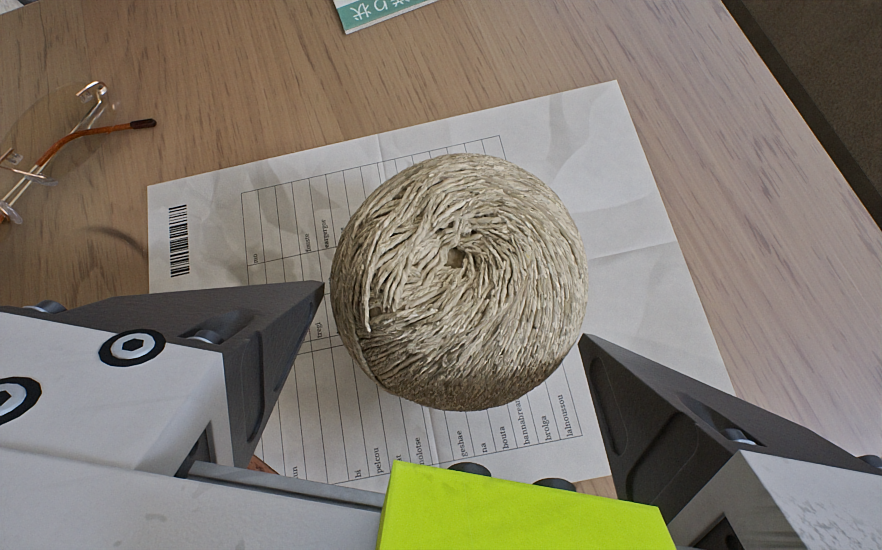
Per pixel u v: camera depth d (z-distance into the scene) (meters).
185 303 0.085
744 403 0.094
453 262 0.105
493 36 0.205
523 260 0.097
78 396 0.052
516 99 0.195
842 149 0.950
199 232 0.192
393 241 0.104
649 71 0.193
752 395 0.155
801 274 0.164
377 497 0.064
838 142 0.953
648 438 0.089
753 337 0.160
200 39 0.222
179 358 0.060
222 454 0.071
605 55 0.197
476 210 0.102
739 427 0.079
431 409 0.163
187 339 0.068
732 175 0.177
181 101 0.212
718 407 0.087
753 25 1.052
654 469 0.086
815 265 0.165
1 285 0.195
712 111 0.185
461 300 0.098
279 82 0.210
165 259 0.190
